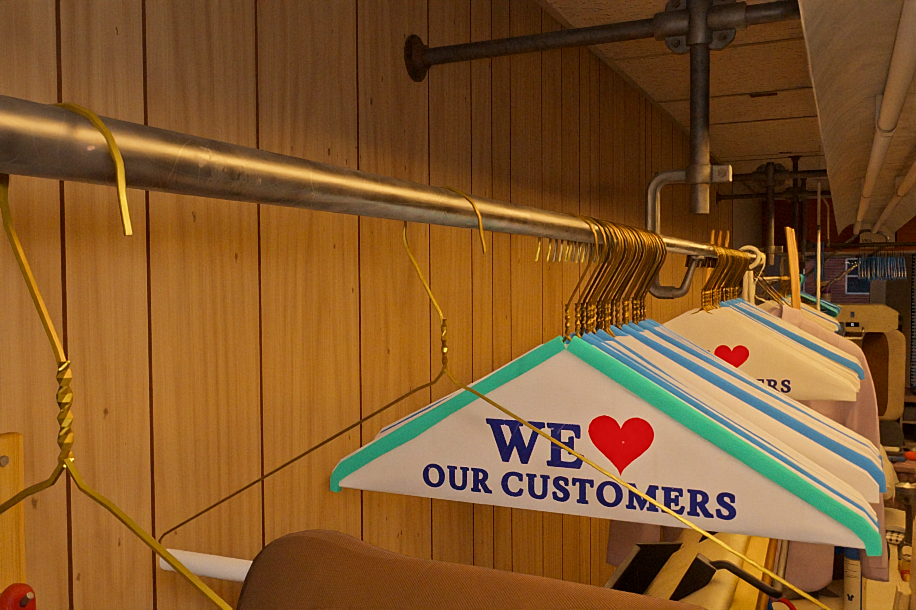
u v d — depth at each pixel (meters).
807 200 6.711
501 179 1.719
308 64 1.099
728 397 0.675
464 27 1.546
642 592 1.193
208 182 0.261
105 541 0.803
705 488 0.586
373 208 0.354
